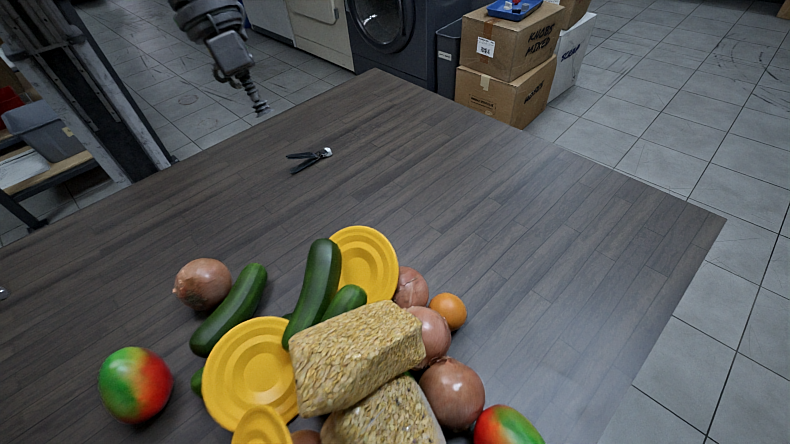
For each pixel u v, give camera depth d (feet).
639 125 6.620
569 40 6.511
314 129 2.771
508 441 1.110
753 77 7.497
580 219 2.001
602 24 9.797
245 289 1.667
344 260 1.641
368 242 1.598
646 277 1.731
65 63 2.905
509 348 1.541
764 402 3.492
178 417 1.436
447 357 1.353
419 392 1.218
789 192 5.294
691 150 6.061
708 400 3.533
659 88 7.433
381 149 2.547
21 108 5.785
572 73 7.383
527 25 5.285
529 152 2.424
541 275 1.774
